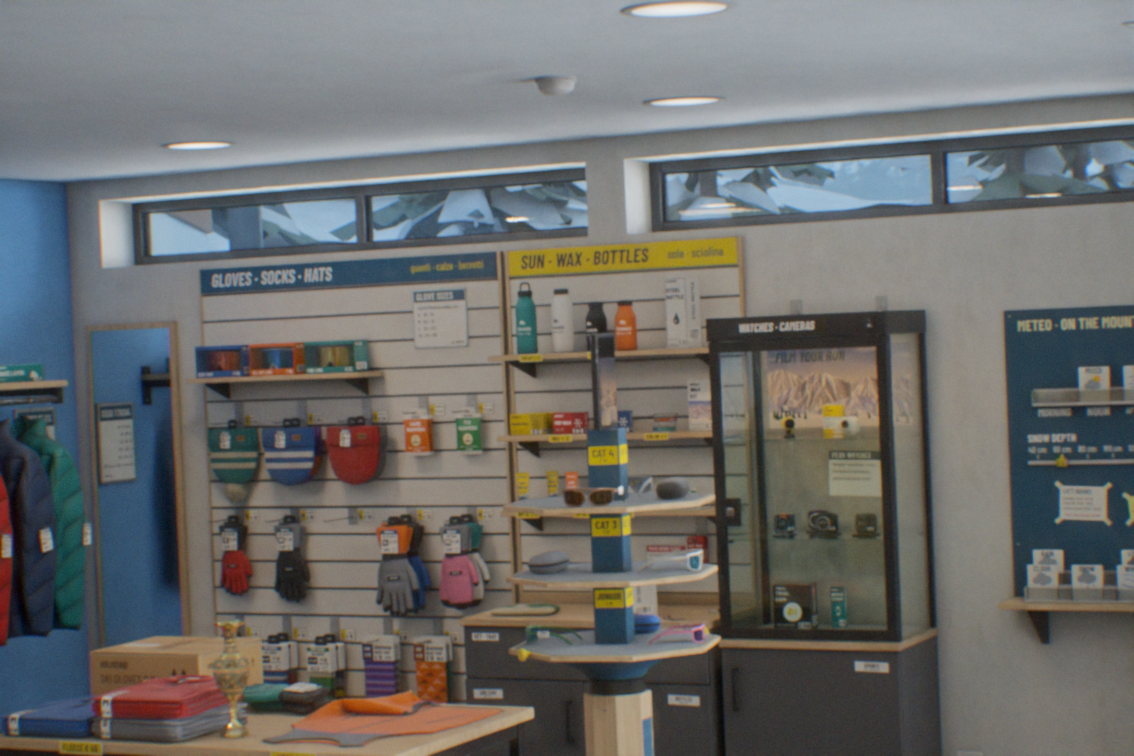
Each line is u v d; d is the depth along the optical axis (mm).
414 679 8585
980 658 7652
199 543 9010
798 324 7447
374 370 8611
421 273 8500
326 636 8698
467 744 6222
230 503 8833
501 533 8414
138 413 9086
